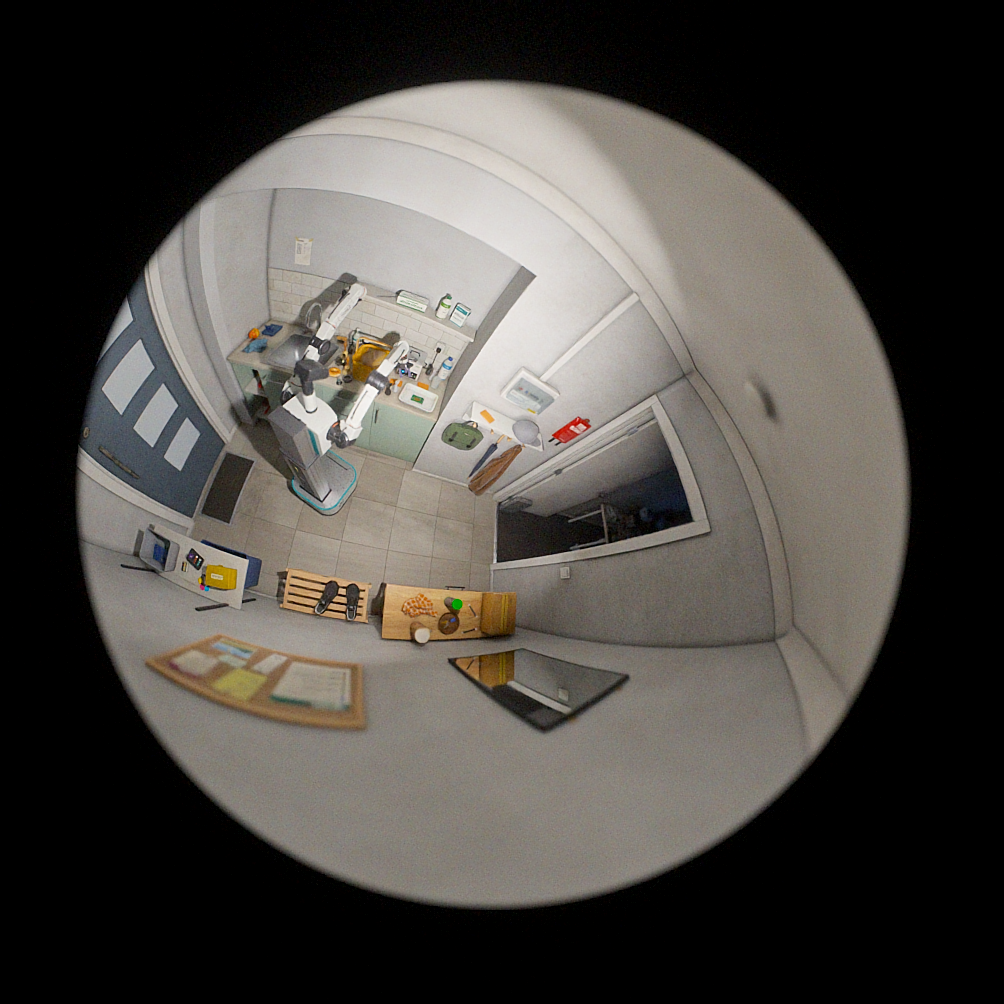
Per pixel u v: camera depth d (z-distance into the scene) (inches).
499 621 49.63
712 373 23.70
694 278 9.11
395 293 42.60
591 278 24.09
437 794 5.47
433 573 80.22
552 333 35.56
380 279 37.84
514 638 52.50
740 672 11.37
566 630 52.17
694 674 16.29
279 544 51.93
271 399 46.96
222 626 14.85
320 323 43.10
